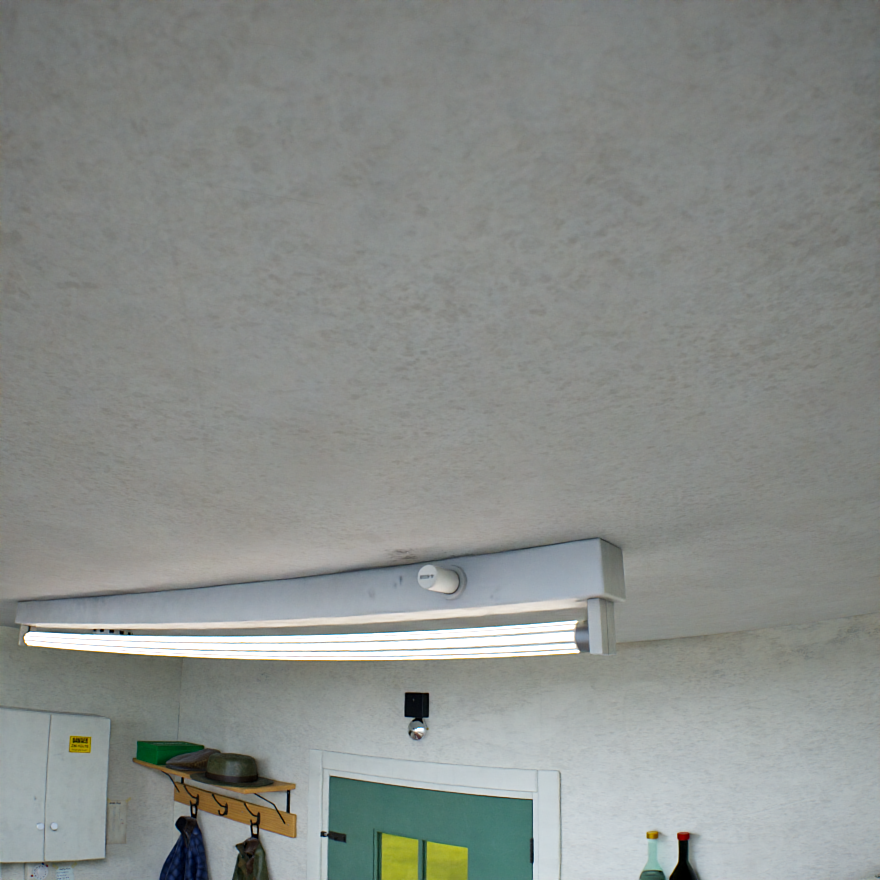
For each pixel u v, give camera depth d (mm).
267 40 108
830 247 158
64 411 270
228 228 160
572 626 486
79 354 221
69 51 105
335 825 2066
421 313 199
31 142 126
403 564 587
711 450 308
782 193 141
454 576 533
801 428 280
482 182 145
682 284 180
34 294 184
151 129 127
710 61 109
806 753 1315
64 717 2178
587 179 143
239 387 248
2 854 1782
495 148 135
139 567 653
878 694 1258
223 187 146
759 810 1330
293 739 2313
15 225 152
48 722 2117
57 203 146
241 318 201
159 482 366
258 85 118
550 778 1672
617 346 215
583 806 1605
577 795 1627
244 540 506
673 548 527
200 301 192
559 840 1592
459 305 194
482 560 535
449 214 156
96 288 183
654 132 128
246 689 2555
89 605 940
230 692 2610
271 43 109
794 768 1319
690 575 662
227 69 114
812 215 147
